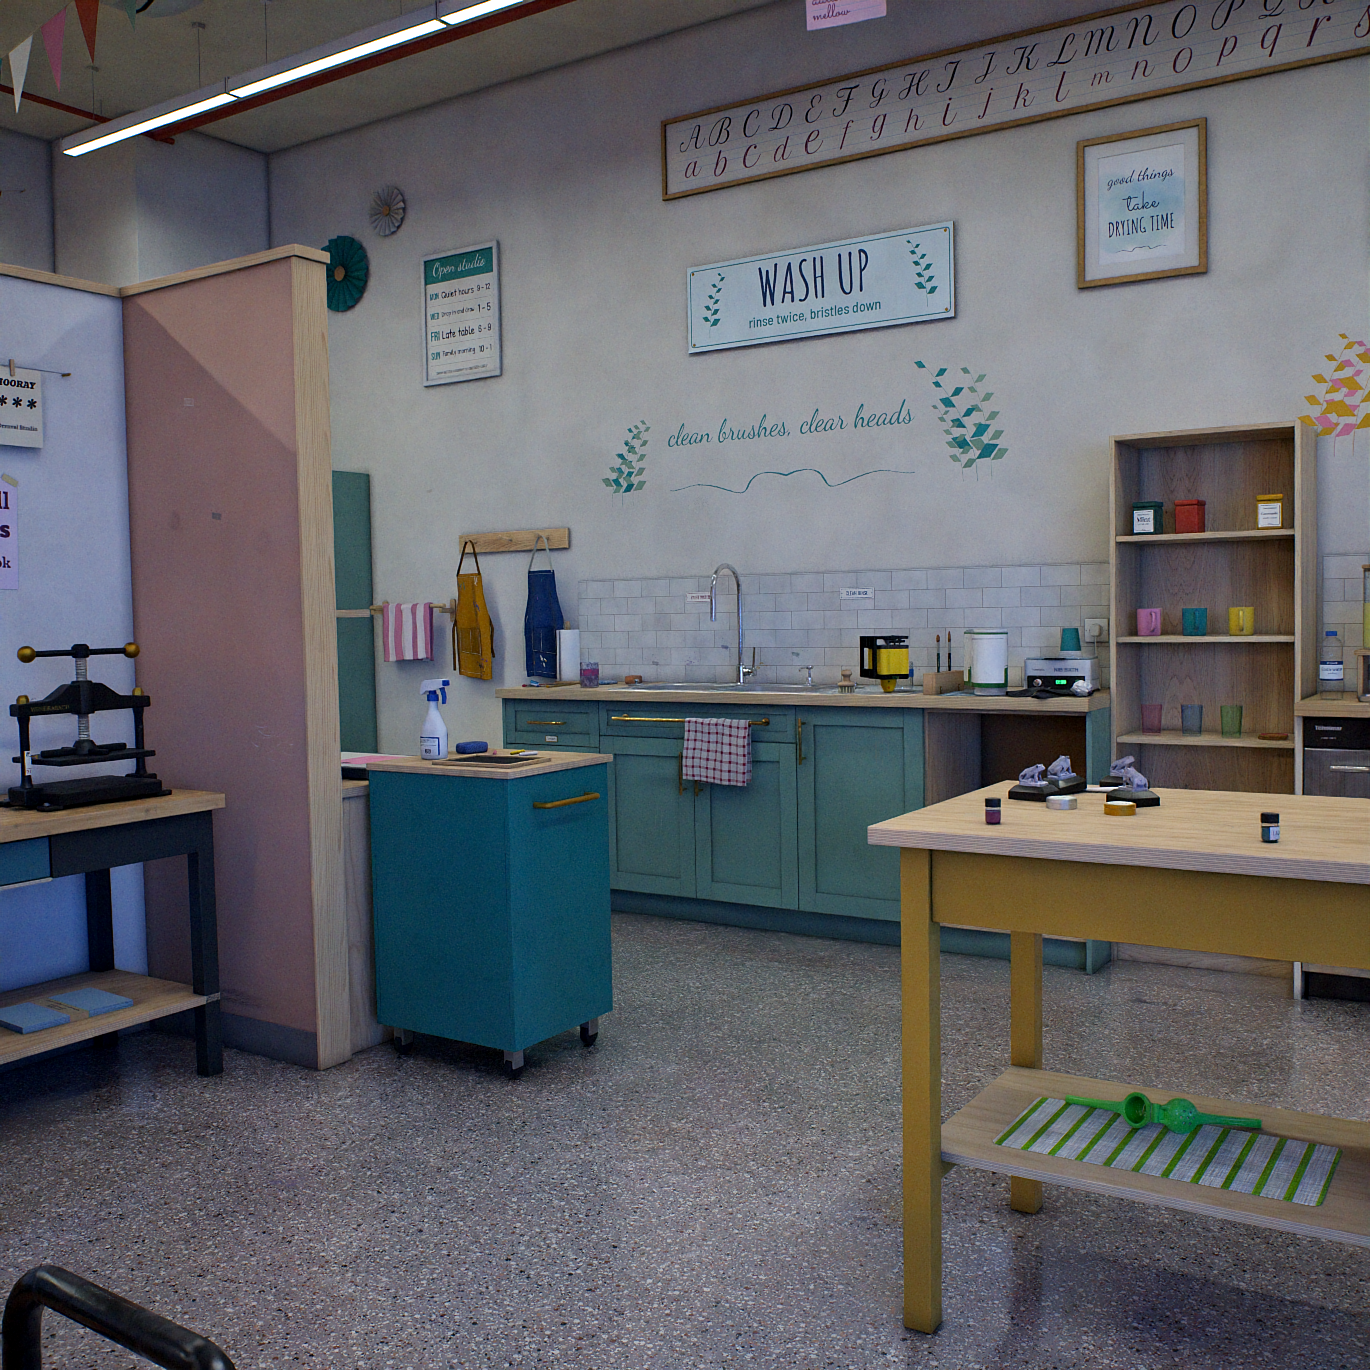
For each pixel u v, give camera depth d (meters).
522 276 6.315
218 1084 3.565
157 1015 3.487
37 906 3.769
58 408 3.805
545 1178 2.935
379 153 6.770
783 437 5.615
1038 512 5.049
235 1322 2.342
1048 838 2.079
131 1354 2.240
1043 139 4.960
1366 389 4.425
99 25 5.570
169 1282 2.488
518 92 6.272
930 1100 2.245
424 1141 3.155
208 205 6.904
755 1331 2.287
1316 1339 2.209
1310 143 4.473
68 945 3.850
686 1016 4.102
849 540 5.477
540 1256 2.574
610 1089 3.482
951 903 2.216
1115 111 4.813
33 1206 2.822
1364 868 1.830
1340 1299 2.335
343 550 6.781
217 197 6.949
